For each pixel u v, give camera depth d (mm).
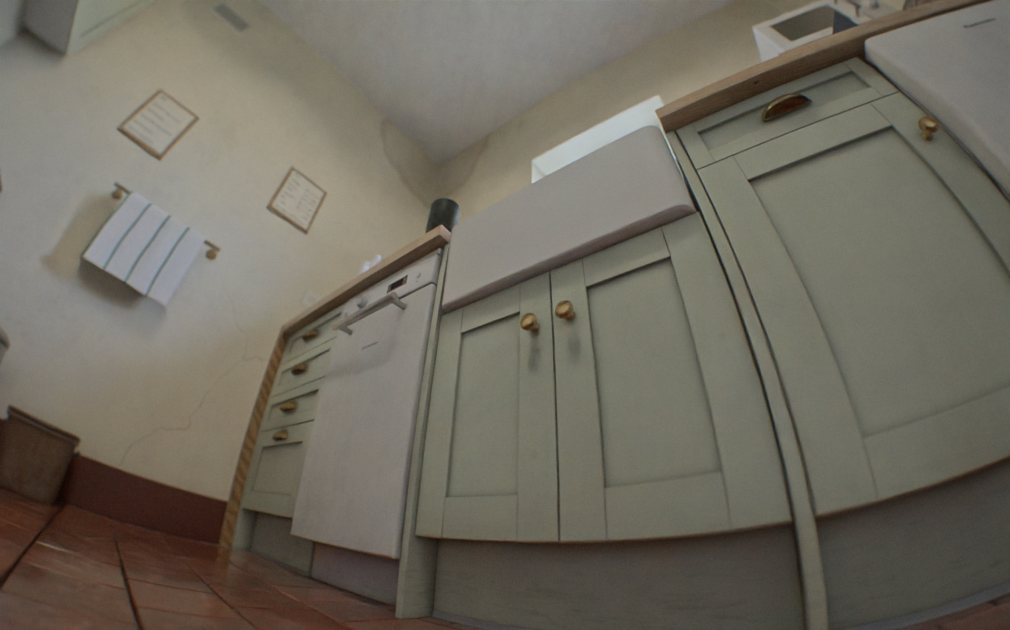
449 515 605
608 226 663
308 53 2051
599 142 2011
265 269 1517
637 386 528
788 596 325
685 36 1848
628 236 657
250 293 1429
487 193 2265
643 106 1802
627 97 1885
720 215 547
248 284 1431
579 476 507
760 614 333
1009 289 239
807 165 490
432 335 858
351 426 869
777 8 1487
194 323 1199
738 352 452
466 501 599
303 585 695
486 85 2389
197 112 1356
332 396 995
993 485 215
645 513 429
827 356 369
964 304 278
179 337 1138
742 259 494
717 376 455
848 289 387
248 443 1221
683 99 664
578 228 707
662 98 1704
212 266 1312
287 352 1426
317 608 518
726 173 574
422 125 2659
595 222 687
